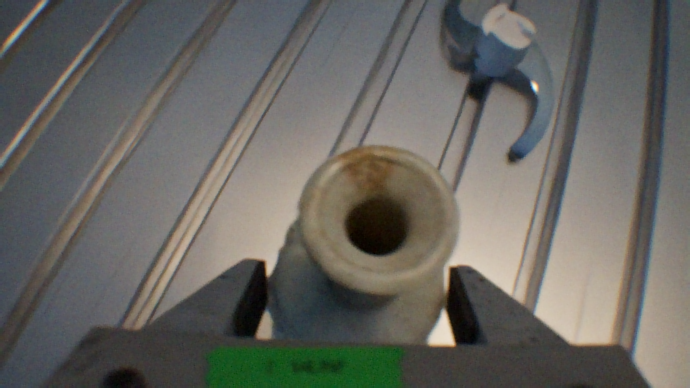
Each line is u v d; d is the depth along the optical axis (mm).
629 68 244
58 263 201
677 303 192
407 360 77
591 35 253
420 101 228
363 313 119
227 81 228
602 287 194
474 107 243
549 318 188
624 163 219
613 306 191
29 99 221
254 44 238
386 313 121
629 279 208
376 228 117
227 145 219
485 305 122
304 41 255
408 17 266
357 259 91
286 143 216
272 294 151
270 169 210
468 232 202
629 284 207
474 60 237
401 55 240
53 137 213
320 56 237
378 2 253
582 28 270
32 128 218
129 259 191
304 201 93
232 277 136
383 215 110
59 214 198
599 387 69
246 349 78
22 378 170
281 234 199
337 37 242
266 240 197
